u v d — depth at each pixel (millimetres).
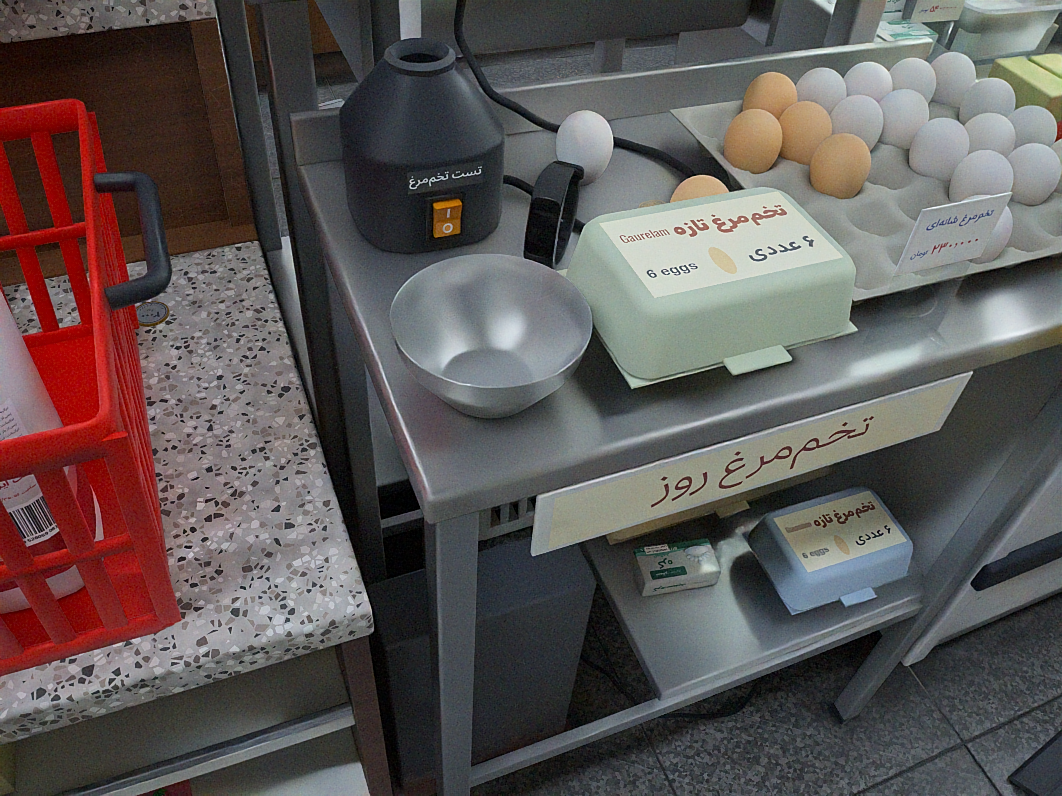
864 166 625
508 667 941
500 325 532
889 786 1124
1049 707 1214
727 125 711
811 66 782
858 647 1263
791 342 513
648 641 897
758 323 492
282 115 703
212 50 600
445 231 584
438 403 503
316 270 821
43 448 330
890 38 947
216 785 786
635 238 503
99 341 364
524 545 906
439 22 780
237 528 505
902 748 1161
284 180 747
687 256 494
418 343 504
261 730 622
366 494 928
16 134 499
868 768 1139
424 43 562
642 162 699
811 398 532
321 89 2286
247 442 550
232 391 579
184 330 616
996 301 607
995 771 1145
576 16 827
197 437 550
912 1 1064
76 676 436
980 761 1154
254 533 504
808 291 493
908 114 681
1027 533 957
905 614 965
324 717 634
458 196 571
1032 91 906
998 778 1139
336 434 986
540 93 697
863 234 604
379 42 773
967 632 1292
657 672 874
